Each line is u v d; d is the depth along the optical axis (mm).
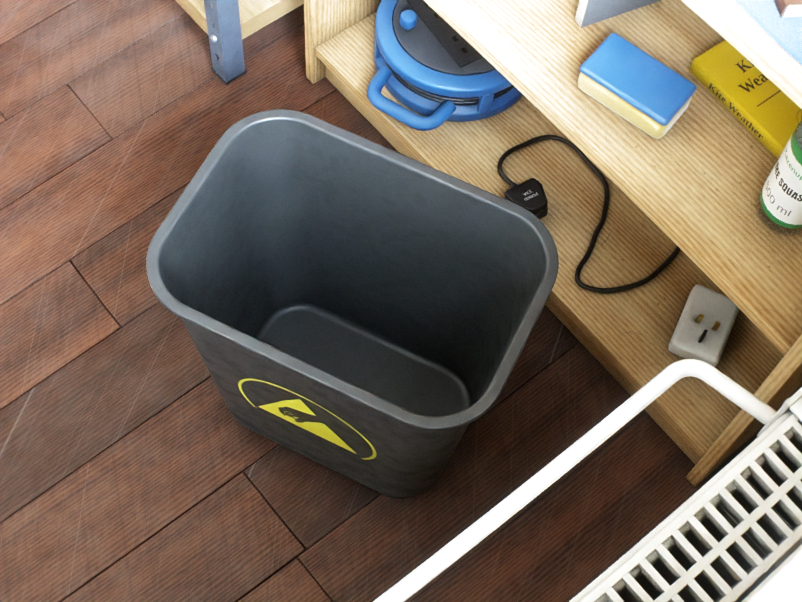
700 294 1487
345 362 1558
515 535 1474
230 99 1736
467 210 1262
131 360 1553
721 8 965
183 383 1542
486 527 767
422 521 1477
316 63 1714
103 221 1640
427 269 1391
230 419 1524
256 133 1280
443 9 1326
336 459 1430
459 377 1553
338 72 1663
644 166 1244
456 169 1599
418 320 1495
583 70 1249
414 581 750
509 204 1236
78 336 1564
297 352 1561
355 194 1334
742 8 965
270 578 1437
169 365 1552
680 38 1322
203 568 1439
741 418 1311
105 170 1676
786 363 1174
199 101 1732
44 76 1743
